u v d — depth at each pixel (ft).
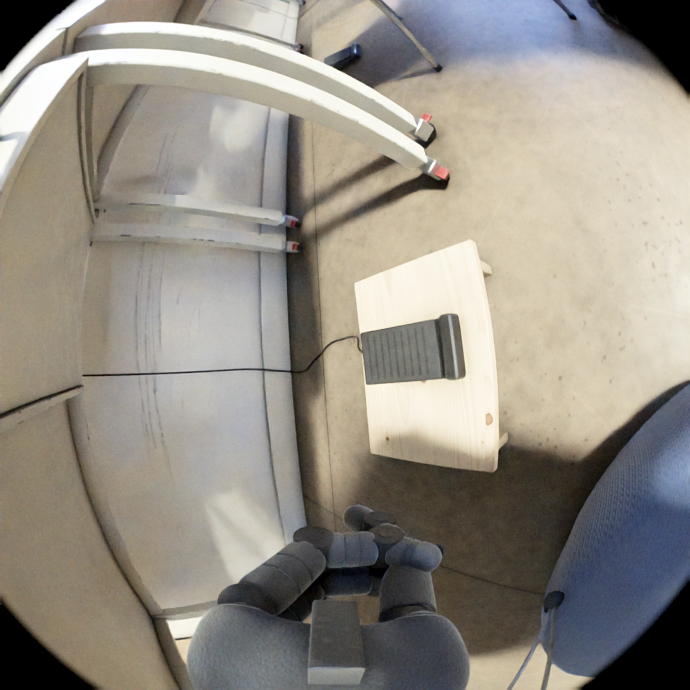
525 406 1.247
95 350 1.915
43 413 0.943
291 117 3.283
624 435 0.758
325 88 1.081
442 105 1.468
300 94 0.864
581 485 0.906
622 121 0.508
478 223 1.435
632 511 0.383
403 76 1.682
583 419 0.968
